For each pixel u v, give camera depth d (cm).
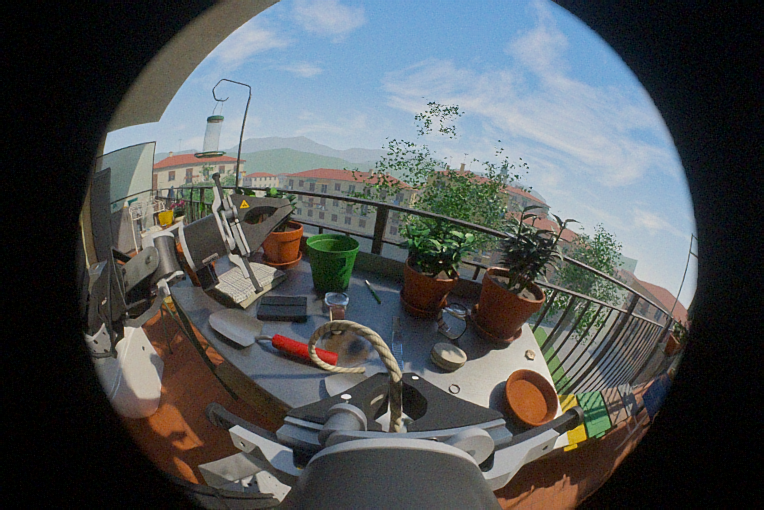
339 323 16.6
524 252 31.2
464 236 33.0
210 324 24.2
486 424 5.1
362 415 5.5
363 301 45.0
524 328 42.2
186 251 12.5
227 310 29.0
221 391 64.7
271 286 41.1
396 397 11.4
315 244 47.4
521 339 38.0
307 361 26.6
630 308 35.3
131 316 7.3
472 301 52.6
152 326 67.0
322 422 5.6
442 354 29.7
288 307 35.5
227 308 31.3
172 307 58.9
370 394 9.2
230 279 36.4
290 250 50.1
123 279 5.2
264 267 44.9
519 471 39.2
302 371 24.6
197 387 57.0
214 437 37.2
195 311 26.6
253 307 34.3
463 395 24.4
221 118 40.4
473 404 6.9
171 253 11.5
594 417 29.6
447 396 8.3
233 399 64.4
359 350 31.2
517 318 32.3
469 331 39.9
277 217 22.3
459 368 29.7
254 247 19.5
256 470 19.2
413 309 41.9
